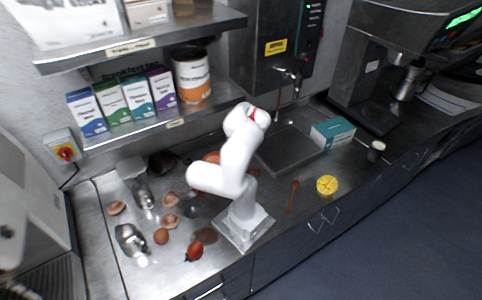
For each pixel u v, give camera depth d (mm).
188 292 897
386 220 2049
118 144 805
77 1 576
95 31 629
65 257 859
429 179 2349
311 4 937
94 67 786
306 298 1644
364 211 1788
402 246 1885
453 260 1828
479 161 2518
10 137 803
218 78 1052
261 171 1255
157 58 879
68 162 981
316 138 1354
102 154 1117
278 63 1041
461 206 2143
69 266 834
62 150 915
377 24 1180
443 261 1817
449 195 2220
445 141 2143
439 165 2476
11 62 762
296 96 1092
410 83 1572
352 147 1376
